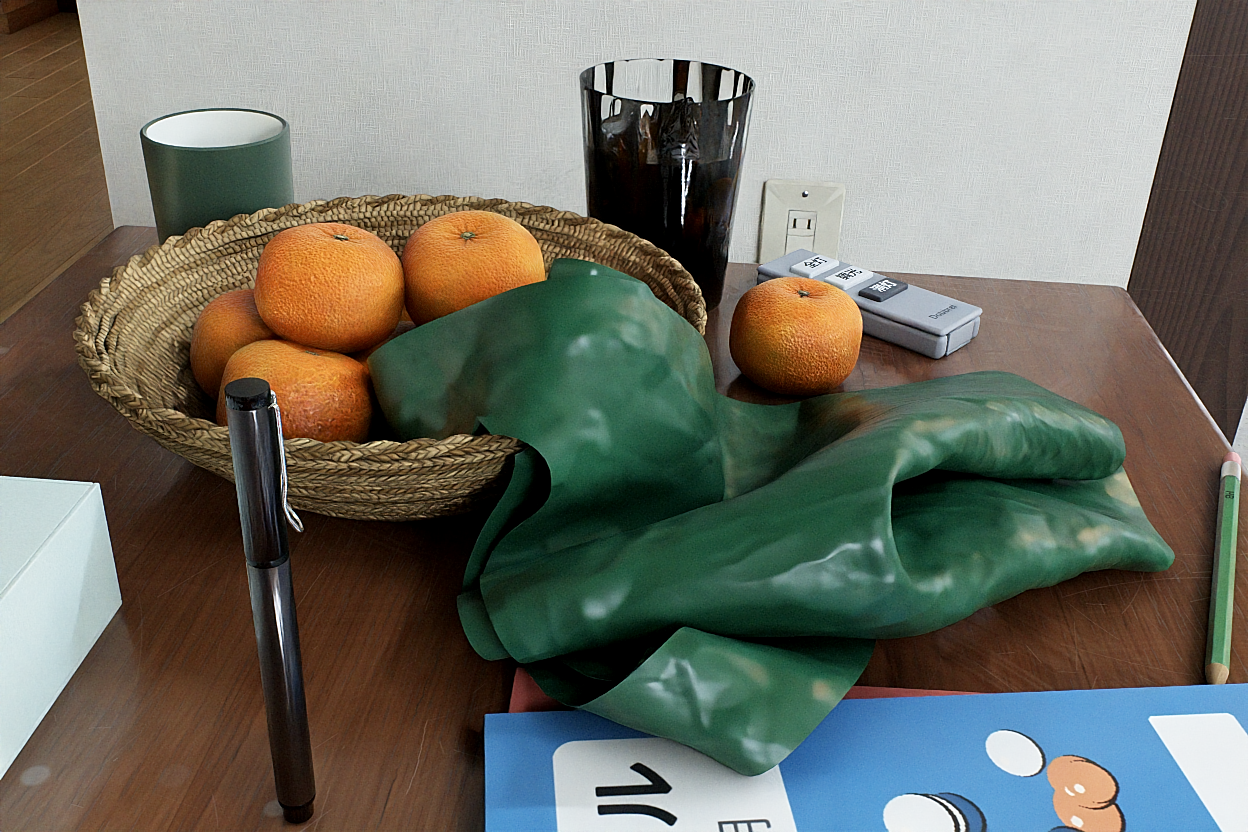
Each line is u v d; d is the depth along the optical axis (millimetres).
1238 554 501
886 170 1110
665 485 471
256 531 315
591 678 412
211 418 534
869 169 1111
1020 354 654
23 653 384
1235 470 544
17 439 546
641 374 454
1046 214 1118
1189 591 479
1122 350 662
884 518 392
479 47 1086
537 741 383
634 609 389
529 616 390
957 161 1102
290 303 494
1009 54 1055
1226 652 438
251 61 1107
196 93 1124
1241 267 1125
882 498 394
